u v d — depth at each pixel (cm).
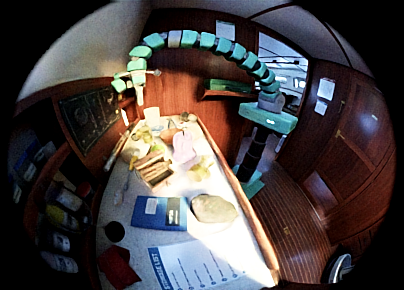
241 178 105.0
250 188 114.8
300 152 120.4
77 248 8.6
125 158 38.5
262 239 17.3
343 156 54.2
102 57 15.8
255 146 78.8
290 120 46.1
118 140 44.0
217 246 19.0
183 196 30.3
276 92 45.8
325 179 79.8
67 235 9.8
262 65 32.9
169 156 44.1
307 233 67.6
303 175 116.2
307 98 85.1
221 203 23.6
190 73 62.3
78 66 8.5
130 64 23.8
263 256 15.3
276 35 32.1
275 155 184.2
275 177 142.4
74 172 20.9
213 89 60.4
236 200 29.4
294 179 134.4
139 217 23.2
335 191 62.3
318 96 67.8
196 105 82.5
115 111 39.4
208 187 33.1
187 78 64.9
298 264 39.5
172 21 24.6
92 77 17.6
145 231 21.0
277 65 135.3
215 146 44.4
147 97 68.3
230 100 84.2
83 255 7.9
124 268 10.5
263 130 68.5
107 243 15.3
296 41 28.1
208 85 61.0
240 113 69.1
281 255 57.0
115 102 37.3
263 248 16.1
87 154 22.3
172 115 84.4
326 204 72.3
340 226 37.8
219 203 23.4
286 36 28.3
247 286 9.0
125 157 38.2
